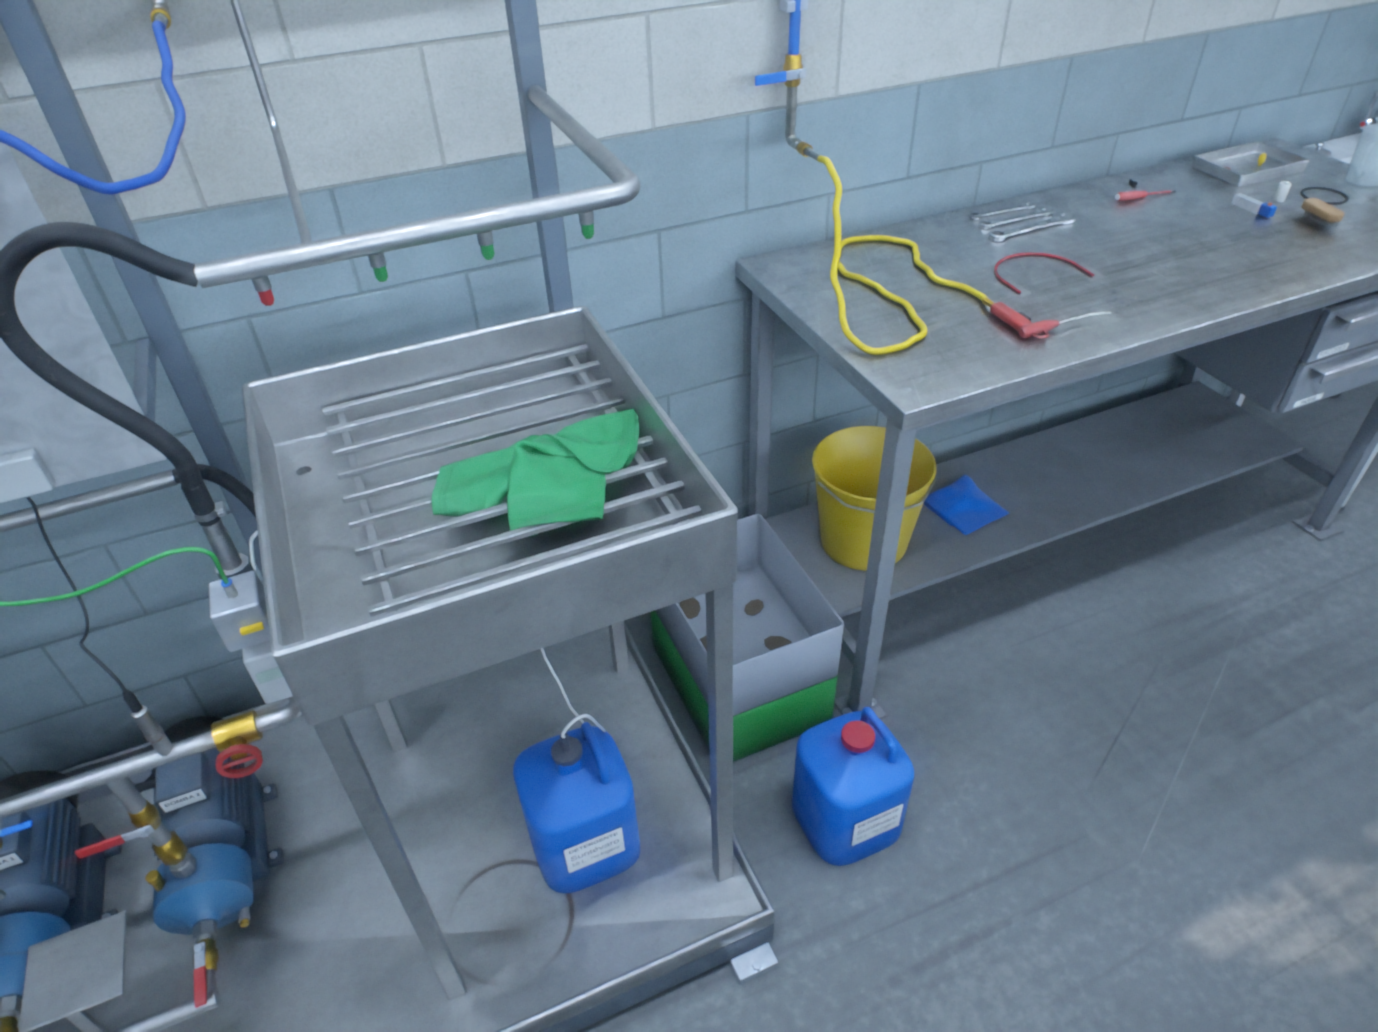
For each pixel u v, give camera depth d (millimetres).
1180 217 2076
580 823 1607
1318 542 2551
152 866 1806
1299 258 1906
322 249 1034
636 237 1859
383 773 1951
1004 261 1938
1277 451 2563
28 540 1727
